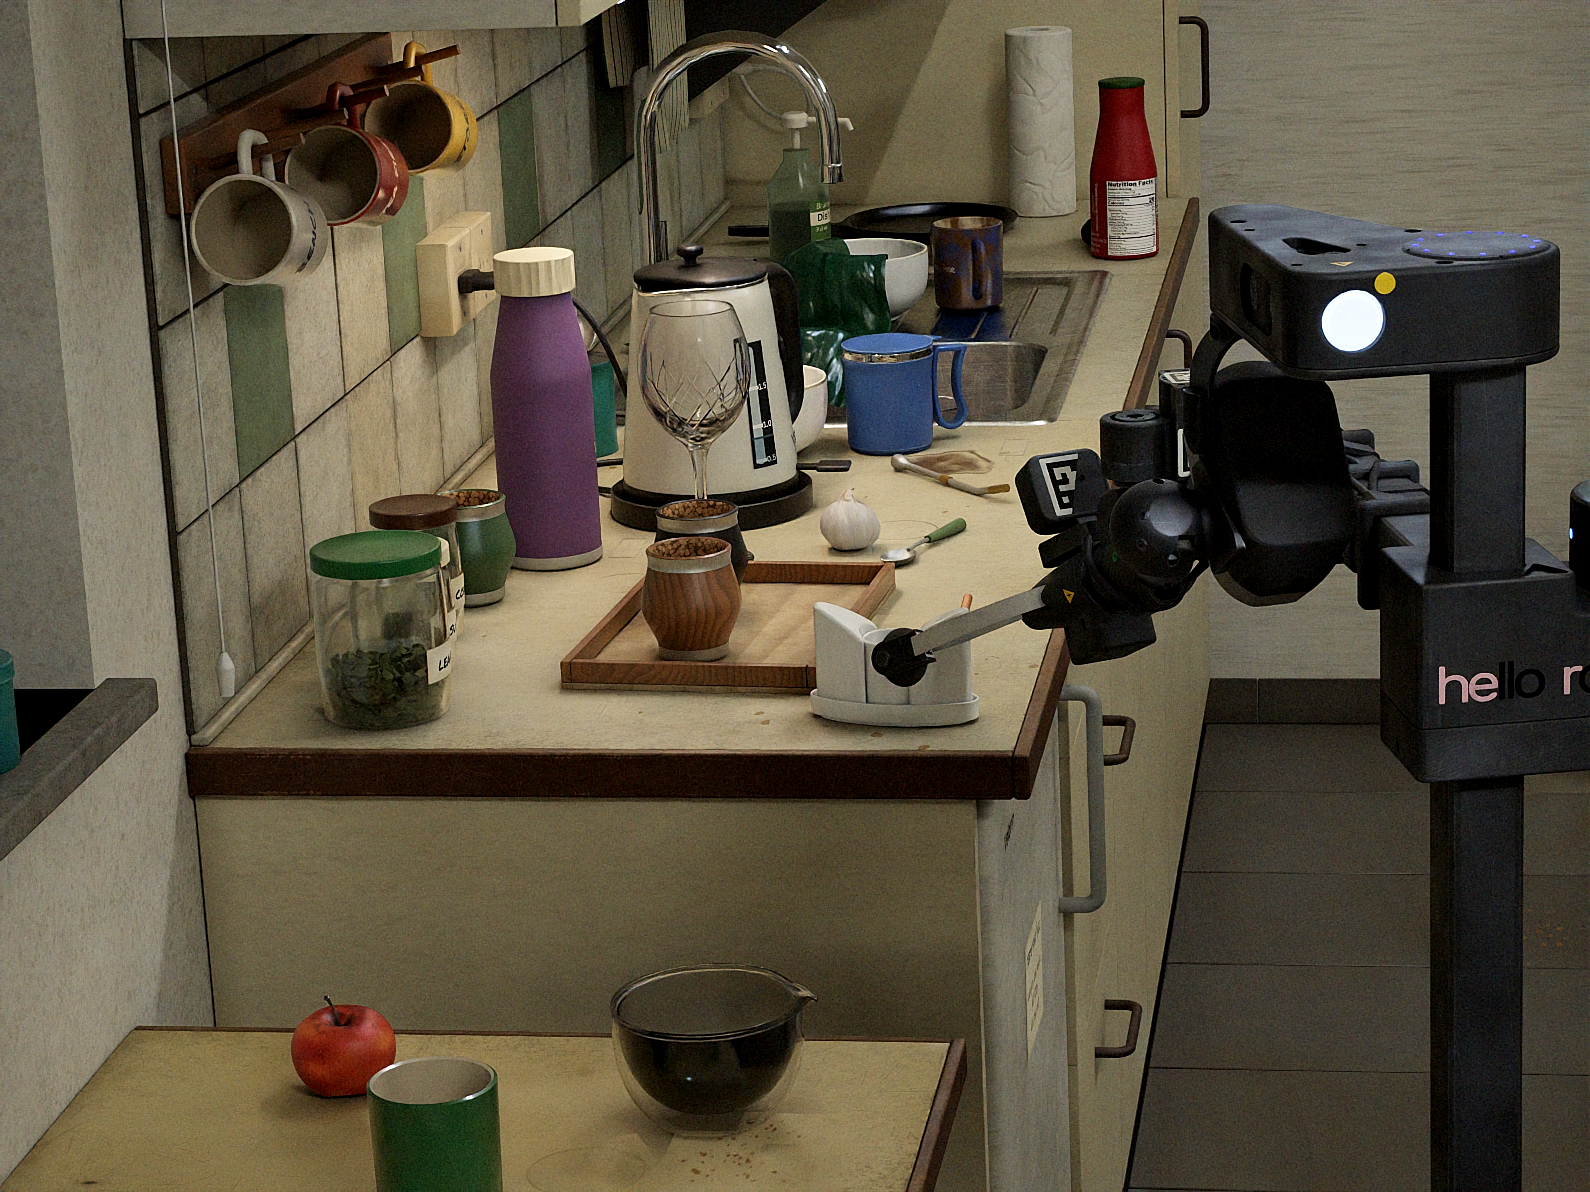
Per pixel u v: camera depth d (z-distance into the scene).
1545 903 4.952
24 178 2.541
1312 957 4.804
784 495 3.406
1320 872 5.104
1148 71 4.885
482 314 3.691
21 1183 2.451
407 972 2.854
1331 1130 4.289
